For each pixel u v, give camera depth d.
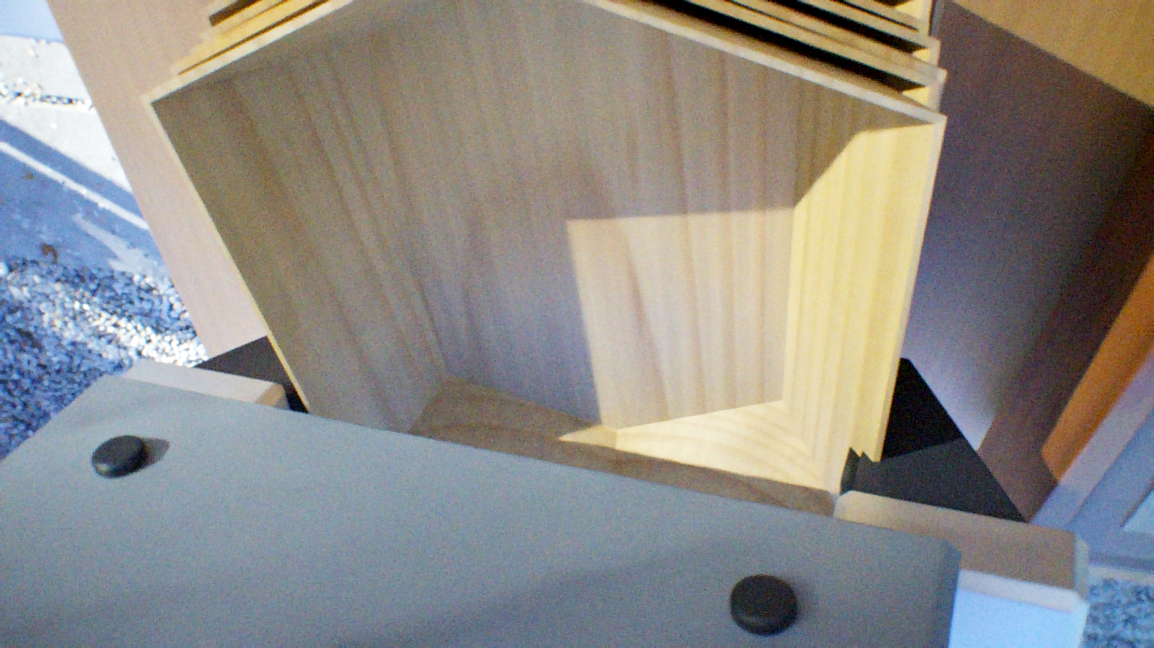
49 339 1.933
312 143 0.128
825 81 0.090
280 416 0.131
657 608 0.101
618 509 0.112
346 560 0.110
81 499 0.121
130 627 0.105
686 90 0.121
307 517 0.115
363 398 0.159
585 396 0.172
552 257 0.147
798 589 0.101
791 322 0.147
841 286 0.127
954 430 0.142
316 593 0.106
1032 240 0.166
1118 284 0.131
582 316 0.156
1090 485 0.142
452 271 0.153
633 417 0.174
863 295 0.122
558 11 0.115
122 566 0.112
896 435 0.142
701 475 0.169
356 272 0.145
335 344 0.149
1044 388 0.168
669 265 0.144
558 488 0.116
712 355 0.158
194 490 0.121
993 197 0.161
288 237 0.132
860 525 0.107
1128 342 0.126
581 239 0.143
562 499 0.114
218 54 0.111
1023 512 0.155
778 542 0.106
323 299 0.142
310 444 0.126
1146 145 0.141
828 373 0.141
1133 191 0.143
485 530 0.111
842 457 0.148
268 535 0.114
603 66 0.120
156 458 0.126
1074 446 0.138
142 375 0.162
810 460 0.160
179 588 0.108
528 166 0.134
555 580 0.105
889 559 0.103
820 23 0.098
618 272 0.147
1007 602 0.115
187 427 0.131
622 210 0.137
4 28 0.515
